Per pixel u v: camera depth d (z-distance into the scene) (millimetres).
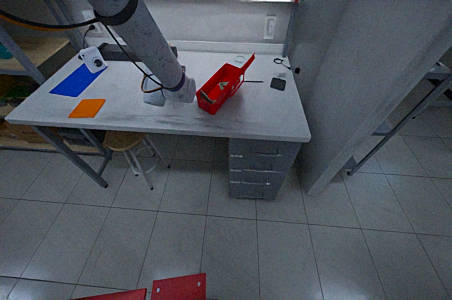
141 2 370
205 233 1272
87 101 897
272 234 1268
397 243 1233
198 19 1105
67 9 1082
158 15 1107
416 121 1937
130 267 1153
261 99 911
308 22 1070
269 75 1042
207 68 1088
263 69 1081
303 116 836
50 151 1706
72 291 1080
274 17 1033
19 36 1226
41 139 1567
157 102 722
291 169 1584
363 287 1090
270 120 820
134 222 1318
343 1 983
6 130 1584
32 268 1150
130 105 885
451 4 501
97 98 918
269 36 1110
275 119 824
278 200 1416
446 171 1569
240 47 1173
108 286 1095
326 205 1391
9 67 986
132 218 1335
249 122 813
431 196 1433
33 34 1258
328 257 1184
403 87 683
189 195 1442
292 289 1084
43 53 1081
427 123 1920
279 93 940
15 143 1611
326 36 1118
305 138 762
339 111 1019
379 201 1409
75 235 1266
